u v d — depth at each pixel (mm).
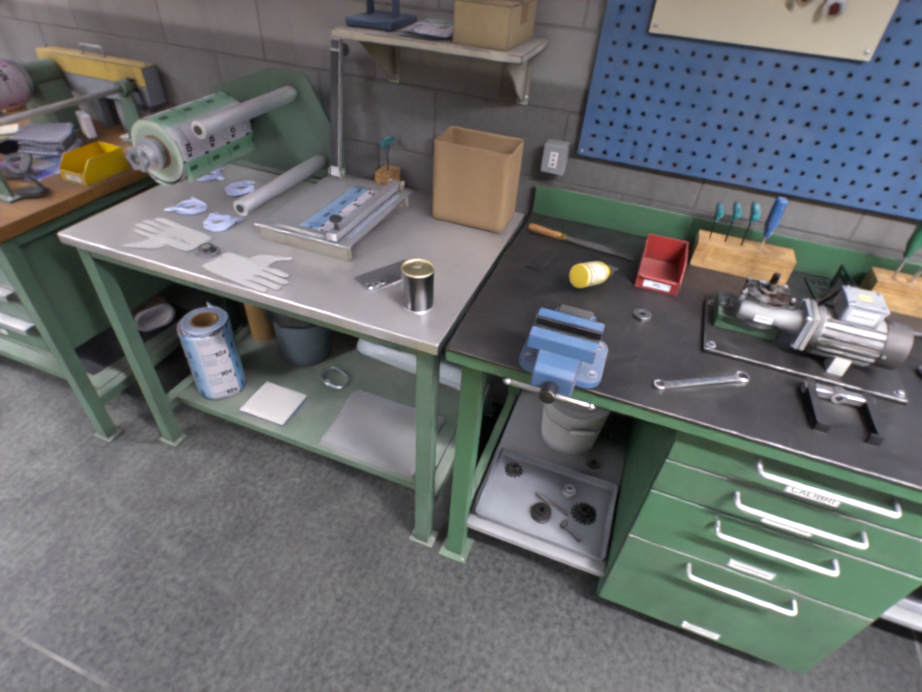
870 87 1186
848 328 1073
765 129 1306
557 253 1463
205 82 1838
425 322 1221
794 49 1183
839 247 1398
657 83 1332
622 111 1398
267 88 1652
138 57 1877
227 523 1757
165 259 1359
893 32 1119
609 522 1622
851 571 1128
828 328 1082
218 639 1484
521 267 1395
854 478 955
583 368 1077
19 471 1859
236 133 1611
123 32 1838
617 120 1416
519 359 1095
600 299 1301
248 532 1737
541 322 1006
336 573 1650
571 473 1759
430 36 1284
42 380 2199
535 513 1624
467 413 1293
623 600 1503
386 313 1239
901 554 1053
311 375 2062
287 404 1921
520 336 1170
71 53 1890
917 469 945
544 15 1354
